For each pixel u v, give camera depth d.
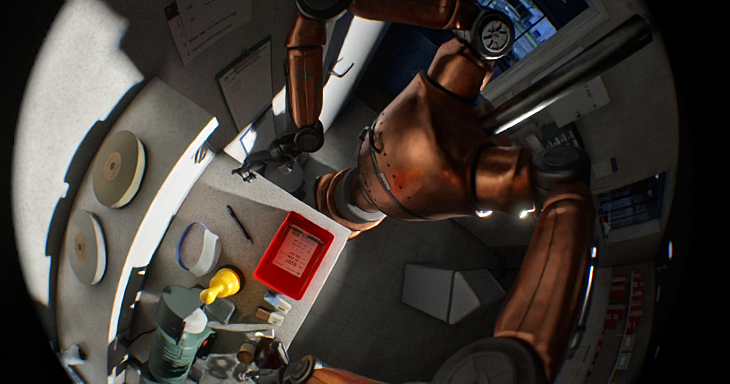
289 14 0.454
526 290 0.127
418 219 0.528
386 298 1.553
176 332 0.235
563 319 0.076
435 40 1.380
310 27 0.267
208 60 0.321
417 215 0.485
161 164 0.195
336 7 0.237
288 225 0.590
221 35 0.300
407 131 0.372
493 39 0.254
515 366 0.070
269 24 0.418
